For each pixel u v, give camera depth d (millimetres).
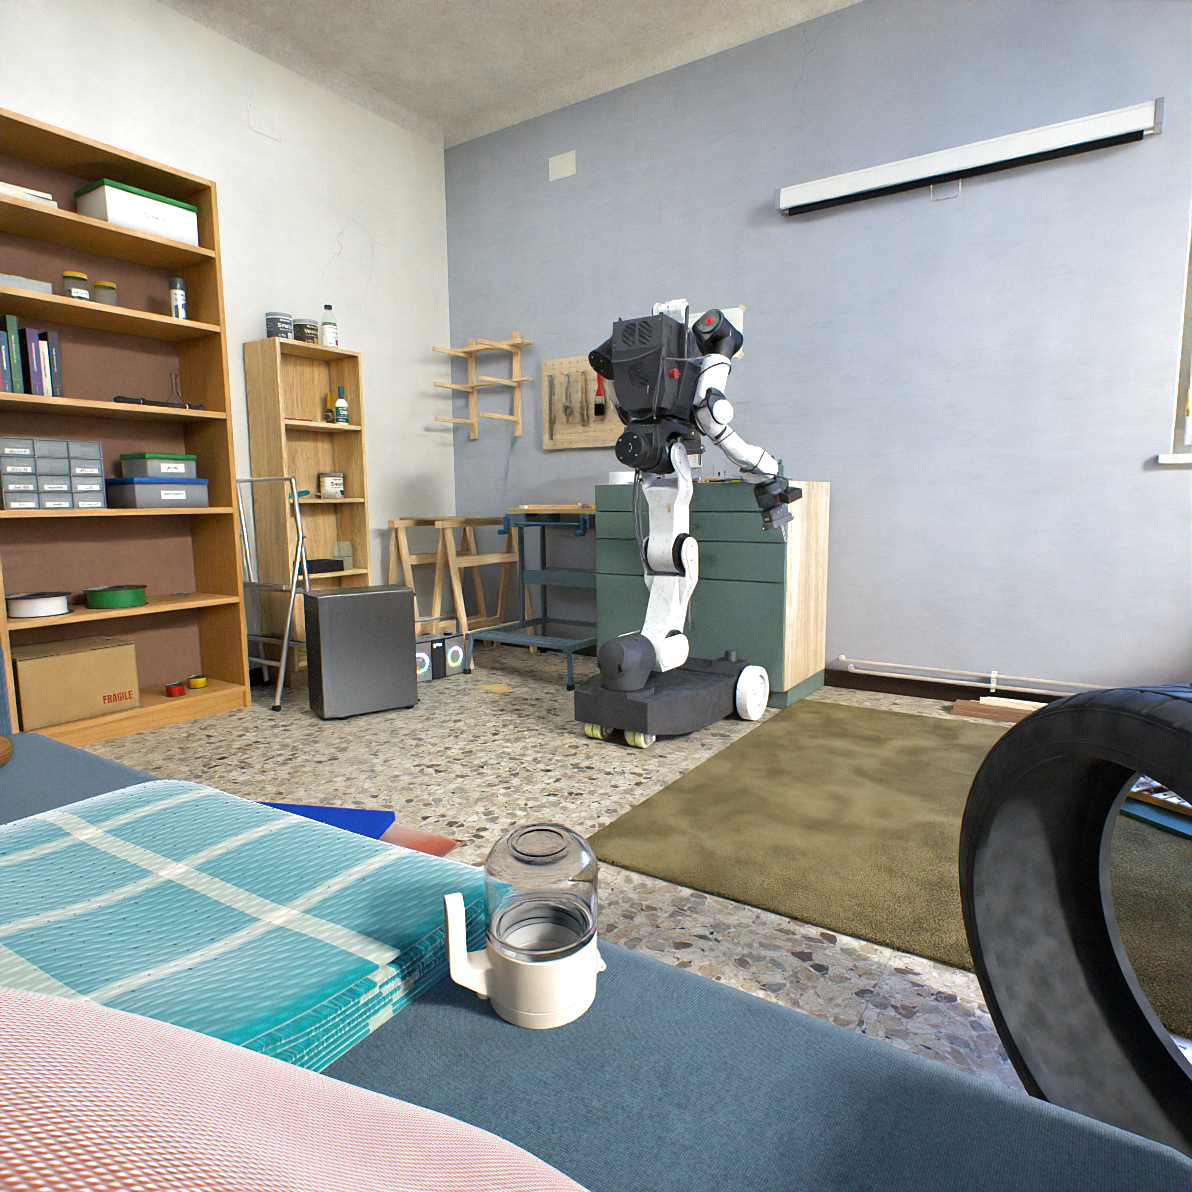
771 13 3166
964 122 2858
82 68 2773
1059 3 2662
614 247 3722
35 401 2436
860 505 3218
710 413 2489
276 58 3386
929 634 3124
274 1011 506
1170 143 2541
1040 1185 432
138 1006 504
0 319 2410
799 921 1501
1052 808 1125
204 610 3196
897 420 3101
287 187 3471
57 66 2709
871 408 3151
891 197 3023
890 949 1405
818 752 2458
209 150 3170
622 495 3229
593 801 2106
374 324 3920
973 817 1062
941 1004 1252
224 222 3241
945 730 2673
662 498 2742
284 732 2764
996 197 2828
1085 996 1091
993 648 3000
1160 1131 962
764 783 2192
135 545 3007
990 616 2993
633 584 3248
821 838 1840
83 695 2623
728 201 3386
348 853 751
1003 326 2861
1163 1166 443
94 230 2590
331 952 582
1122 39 2579
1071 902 1137
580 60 3514
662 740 2632
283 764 2426
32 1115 145
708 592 3059
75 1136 141
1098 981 1099
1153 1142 466
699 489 3032
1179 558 2649
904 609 3167
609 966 637
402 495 4145
